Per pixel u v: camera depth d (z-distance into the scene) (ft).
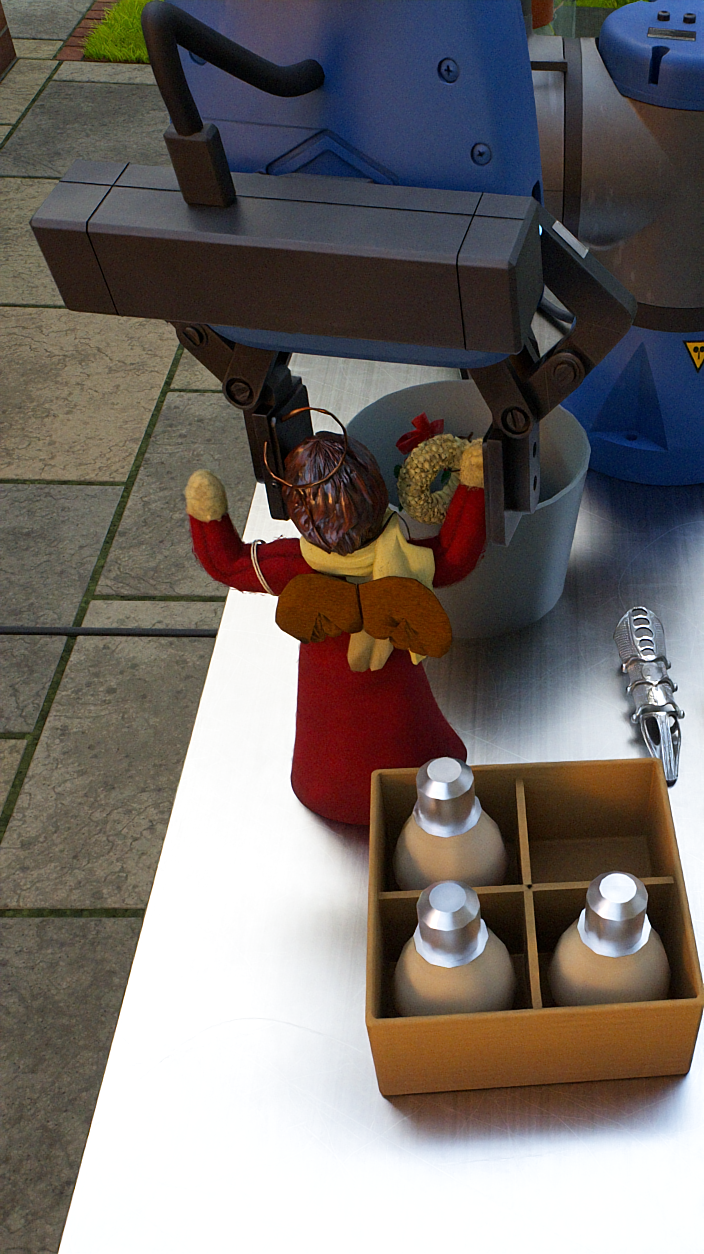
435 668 1.841
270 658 1.837
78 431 6.999
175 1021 1.426
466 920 1.244
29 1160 4.166
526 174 1.083
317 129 1.033
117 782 5.288
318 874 1.577
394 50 0.986
